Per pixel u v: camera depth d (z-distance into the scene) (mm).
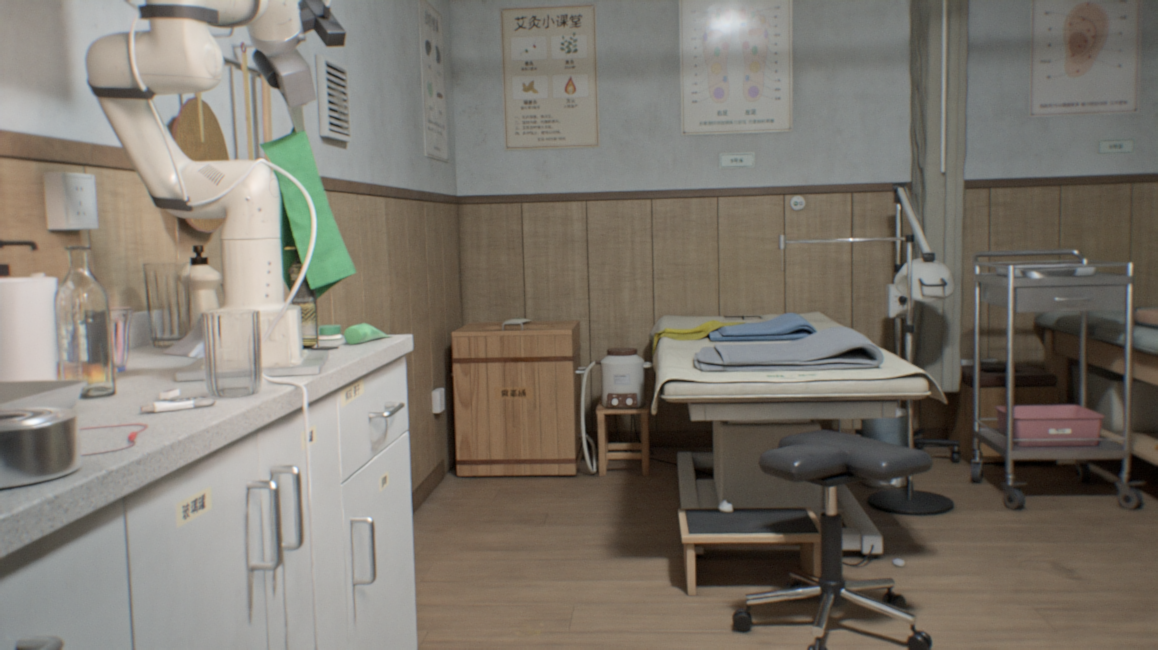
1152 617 2632
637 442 4763
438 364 4243
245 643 1162
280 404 1237
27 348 1222
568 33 4624
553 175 4690
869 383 2740
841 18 4535
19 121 1518
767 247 4644
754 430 3421
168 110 1972
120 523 903
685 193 4647
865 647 2487
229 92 2251
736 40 4572
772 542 3052
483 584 2997
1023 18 4479
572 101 4649
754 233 4642
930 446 4627
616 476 4236
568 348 4196
